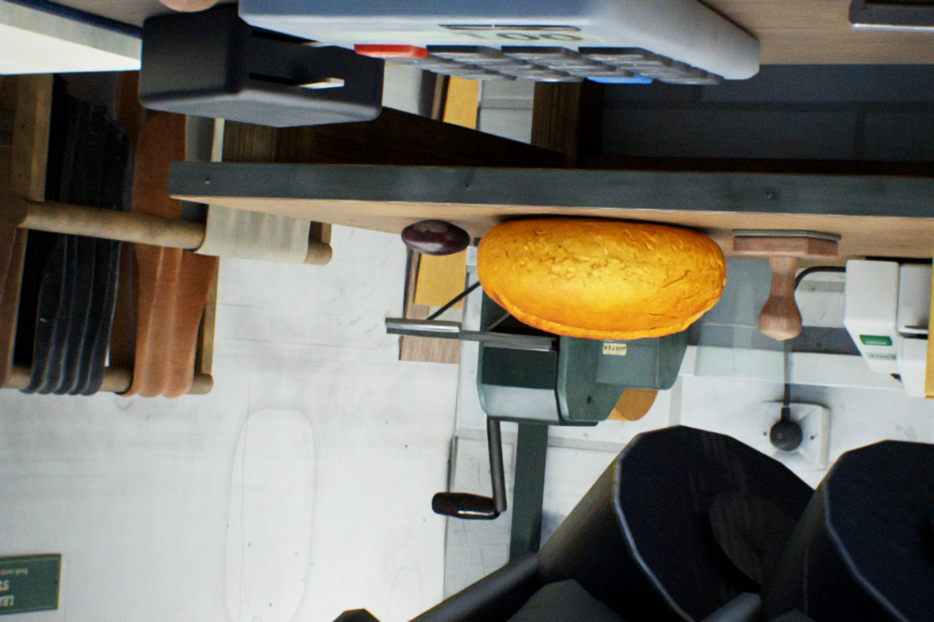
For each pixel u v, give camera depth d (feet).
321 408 19.704
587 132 9.059
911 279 7.537
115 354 16.425
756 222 6.368
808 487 0.300
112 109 16.833
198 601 18.183
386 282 20.588
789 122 8.867
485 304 8.071
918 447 0.251
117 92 16.343
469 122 21.231
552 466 9.318
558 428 9.317
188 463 17.957
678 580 0.269
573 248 6.525
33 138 13.571
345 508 20.157
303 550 19.565
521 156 8.670
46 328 15.239
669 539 0.274
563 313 6.684
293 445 19.331
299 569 19.523
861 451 0.246
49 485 16.408
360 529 20.411
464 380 9.554
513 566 0.288
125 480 17.226
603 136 9.280
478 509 8.611
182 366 16.725
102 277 15.657
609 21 1.643
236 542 18.629
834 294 8.738
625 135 9.229
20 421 16.078
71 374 15.558
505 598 0.281
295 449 19.362
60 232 15.119
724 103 9.018
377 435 20.592
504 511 9.422
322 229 16.540
